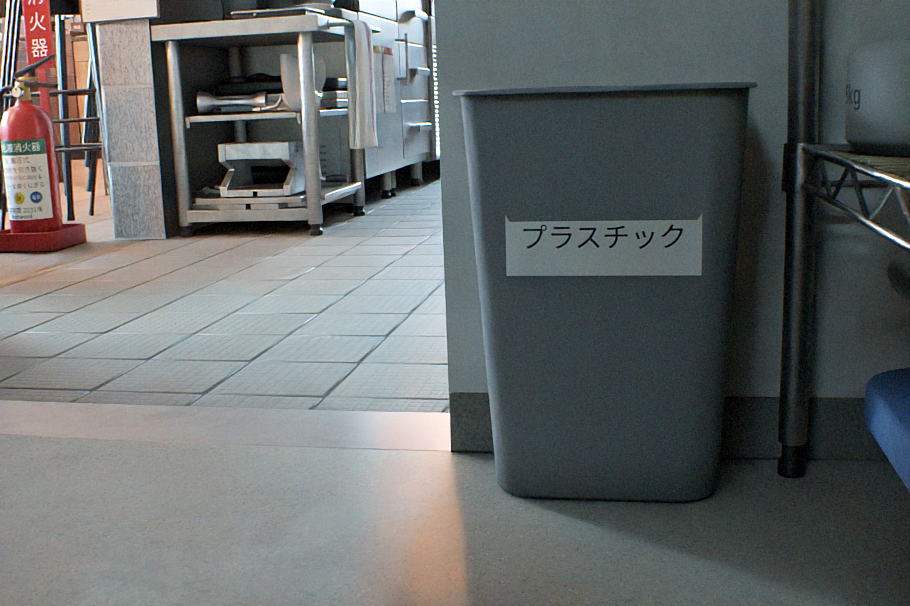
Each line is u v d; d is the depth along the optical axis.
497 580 0.705
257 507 0.848
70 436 1.048
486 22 0.880
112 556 0.760
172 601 0.687
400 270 2.003
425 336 1.446
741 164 0.761
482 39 0.883
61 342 1.484
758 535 0.756
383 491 0.875
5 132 2.443
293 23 2.447
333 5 2.919
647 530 0.775
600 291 0.786
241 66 2.961
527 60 0.880
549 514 0.814
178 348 1.421
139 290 1.891
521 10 0.872
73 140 7.334
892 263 0.667
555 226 0.778
